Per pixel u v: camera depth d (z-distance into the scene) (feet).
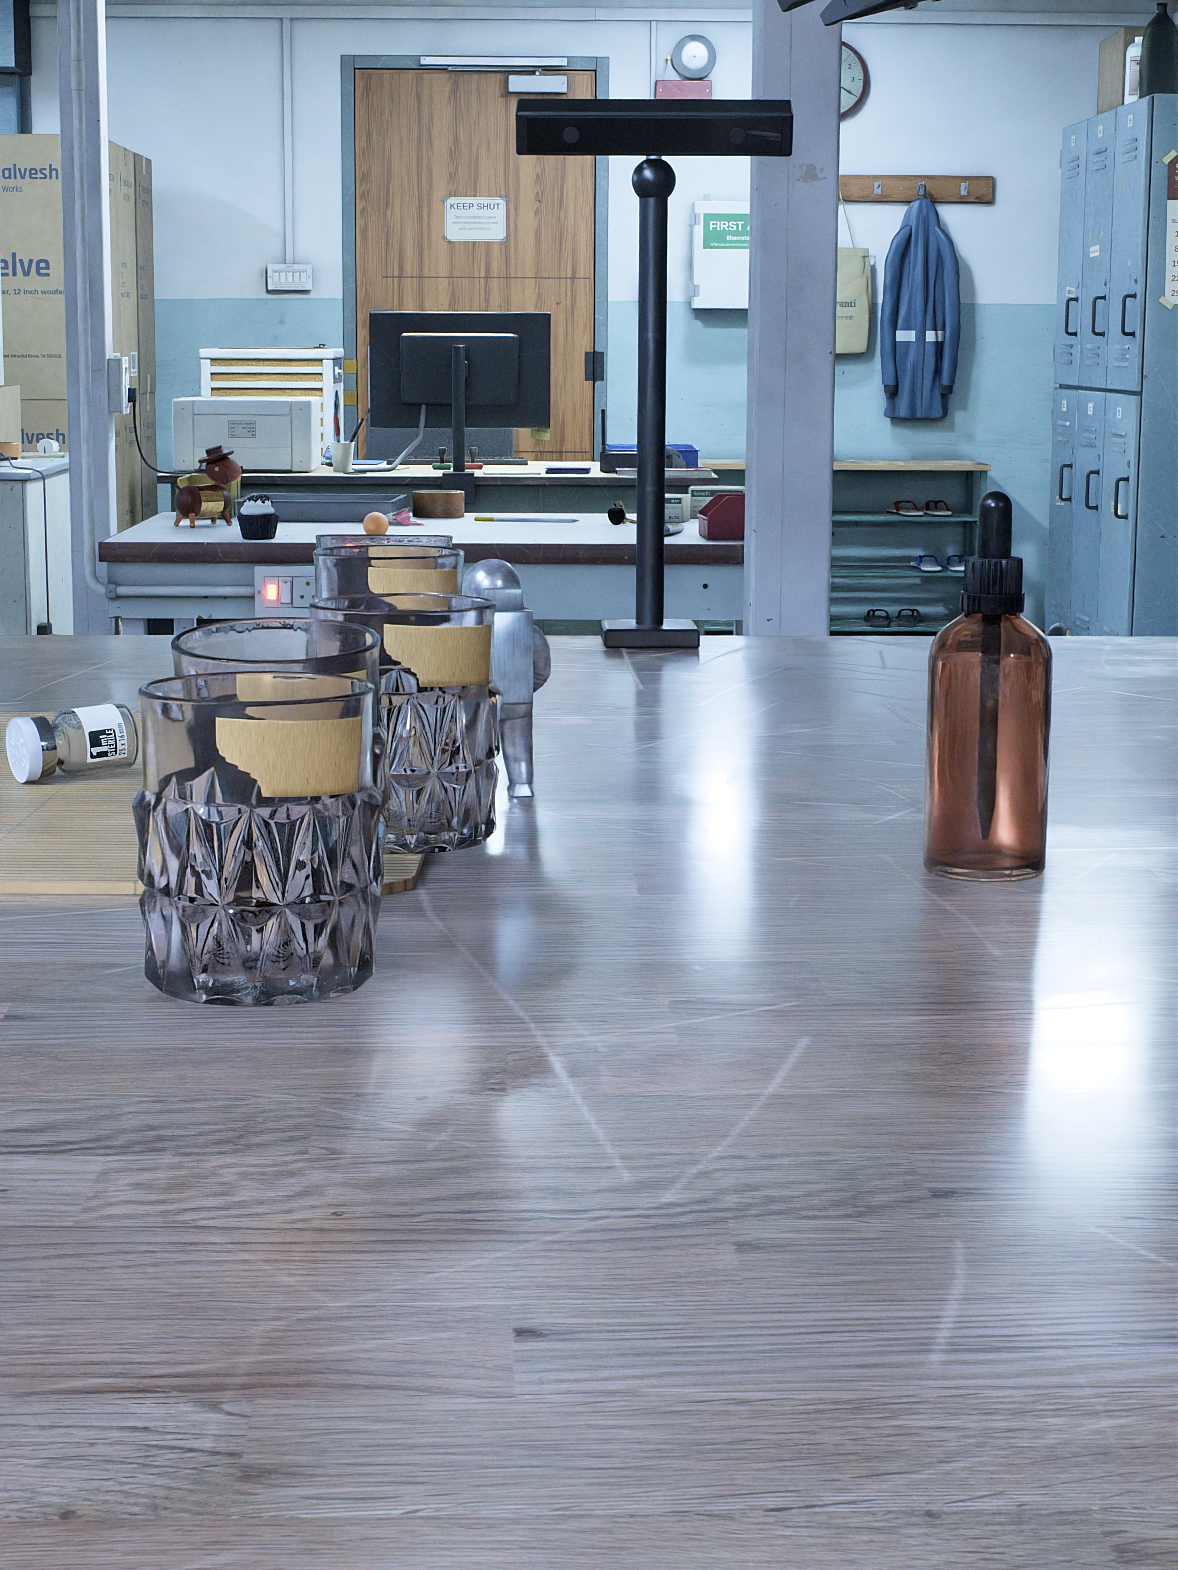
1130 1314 1.697
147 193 28.137
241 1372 1.594
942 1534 1.383
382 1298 1.719
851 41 28.924
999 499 3.012
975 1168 1.994
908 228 29.017
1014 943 2.736
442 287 29.290
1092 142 26.404
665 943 2.727
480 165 29.067
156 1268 1.771
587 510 21.194
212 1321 1.676
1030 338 29.538
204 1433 1.505
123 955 2.661
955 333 29.187
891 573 28.950
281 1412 1.535
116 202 25.963
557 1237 1.837
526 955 2.671
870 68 28.979
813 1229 1.856
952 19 28.856
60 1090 2.185
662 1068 2.263
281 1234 1.840
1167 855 3.205
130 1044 2.328
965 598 3.033
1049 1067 2.272
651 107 5.172
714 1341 1.648
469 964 2.632
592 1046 2.331
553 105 5.184
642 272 5.238
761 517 10.322
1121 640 5.481
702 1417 1.532
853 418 29.650
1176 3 28.930
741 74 28.959
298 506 15.796
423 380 21.377
